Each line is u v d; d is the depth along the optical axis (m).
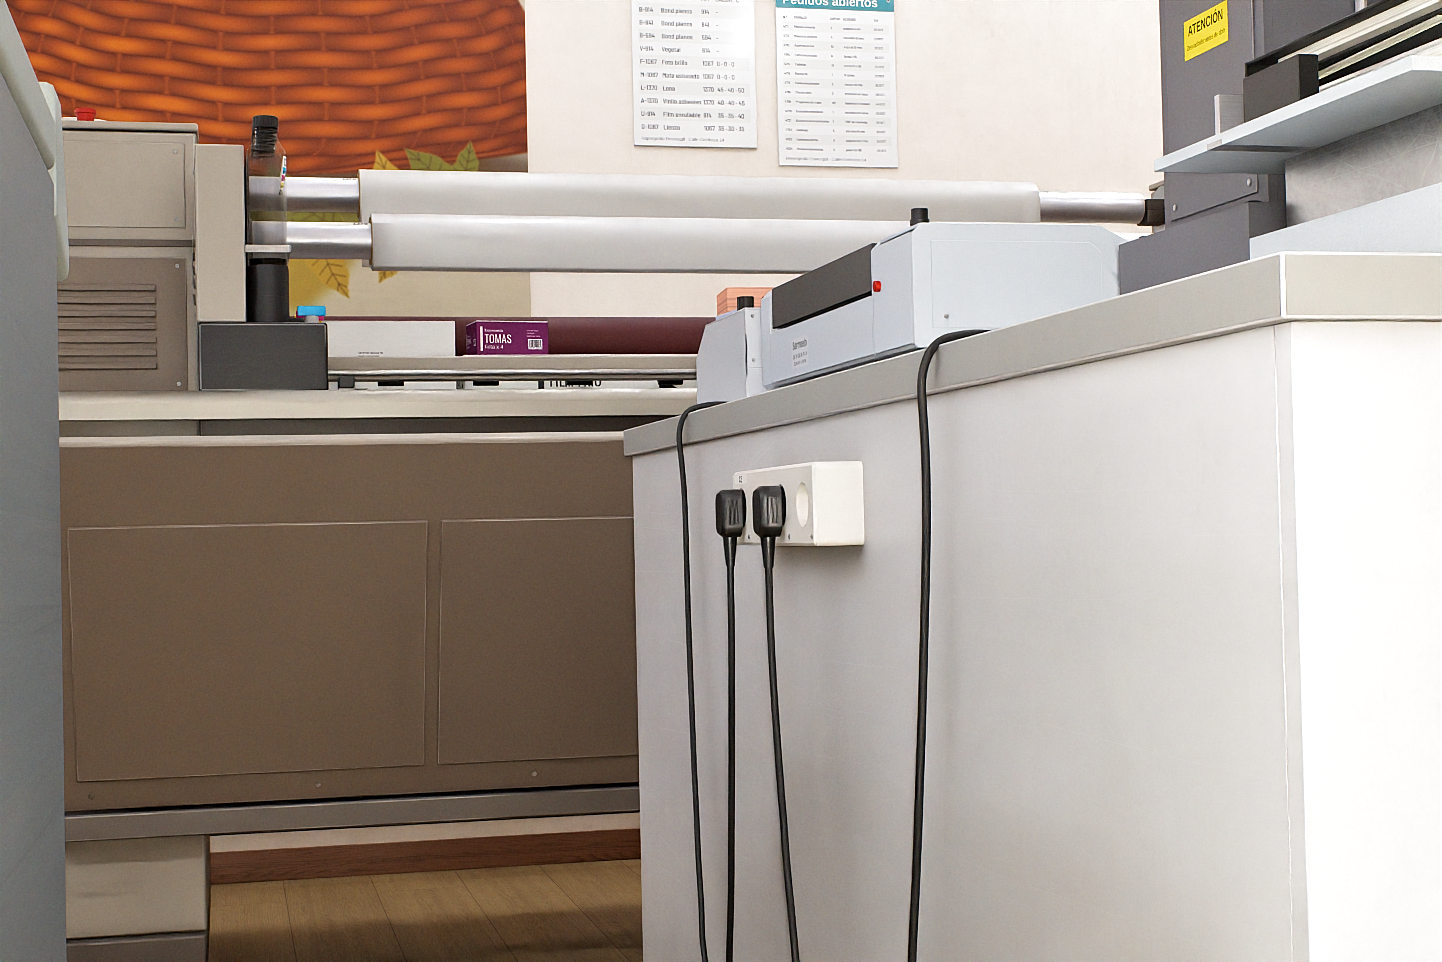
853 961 1.881
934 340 1.605
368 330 3.578
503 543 3.195
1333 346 1.099
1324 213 1.346
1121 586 1.306
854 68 4.938
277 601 3.138
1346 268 1.091
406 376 3.468
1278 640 1.112
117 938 3.213
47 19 4.501
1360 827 1.095
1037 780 1.446
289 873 4.565
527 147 4.743
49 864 1.272
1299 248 1.339
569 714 3.305
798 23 4.908
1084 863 1.369
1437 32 1.156
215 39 4.585
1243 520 1.148
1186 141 1.576
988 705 1.537
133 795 3.178
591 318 3.855
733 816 2.094
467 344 3.702
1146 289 1.242
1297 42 1.289
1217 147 1.344
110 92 4.528
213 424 3.241
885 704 1.778
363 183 3.874
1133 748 1.292
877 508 1.791
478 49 4.723
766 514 1.908
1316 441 1.095
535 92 4.760
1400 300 1.098
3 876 1.013
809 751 2.013
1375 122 1.270
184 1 4.571
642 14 4.819
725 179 4.058
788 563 2.077
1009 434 1.488
